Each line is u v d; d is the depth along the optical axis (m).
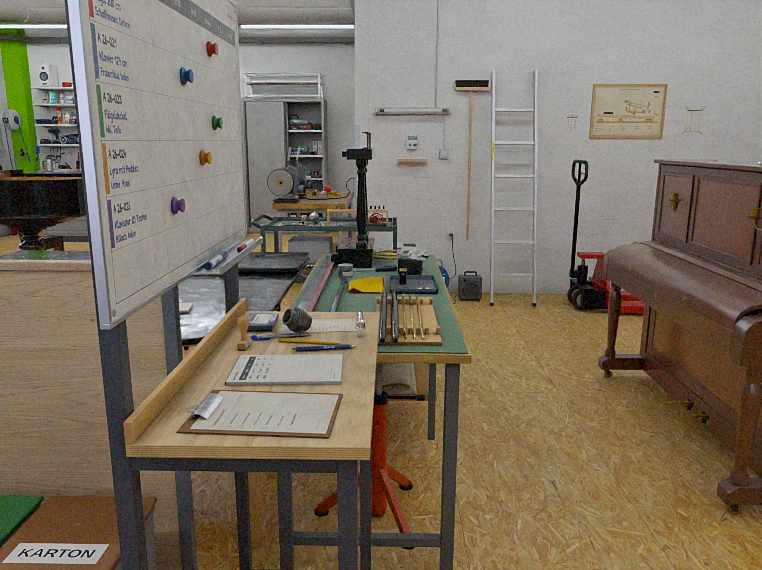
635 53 5.290
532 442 2.917
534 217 5.275
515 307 5.291
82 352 1.441
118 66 0.860
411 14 5.255
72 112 9.479
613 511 2.375
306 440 0.932
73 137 9.412
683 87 5.344
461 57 5.324
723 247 2.798
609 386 3.589
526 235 5.653
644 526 2.283
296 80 9.410
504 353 4.141
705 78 5.324
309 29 9.245
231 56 1.465
